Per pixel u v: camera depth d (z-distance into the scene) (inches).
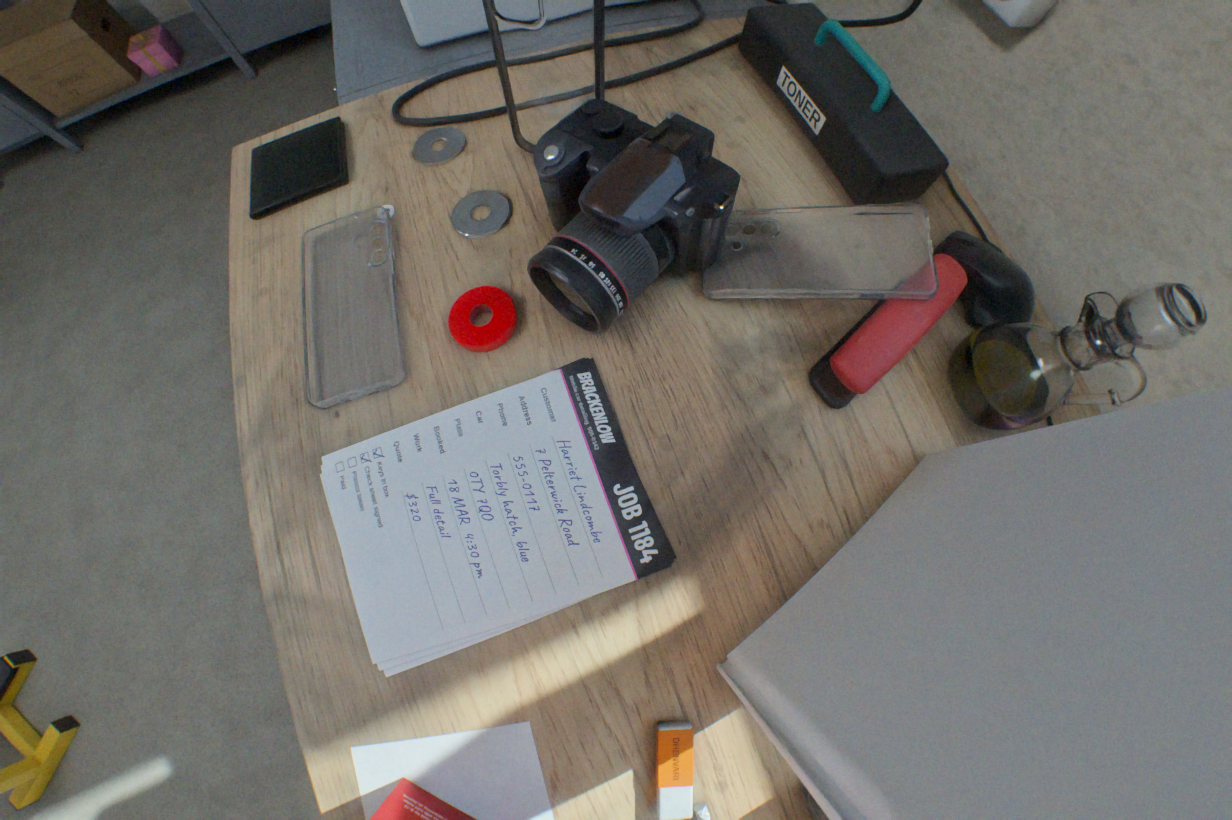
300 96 52.15
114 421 39.21
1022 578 5.04
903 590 7.05
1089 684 3.27
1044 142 11.40
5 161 49.33
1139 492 4.49
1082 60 9.45
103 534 36.07
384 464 10.75
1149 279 9.99
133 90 47.05
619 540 10.52
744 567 10.52
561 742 9.31
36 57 38.88
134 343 41.68
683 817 8.54
